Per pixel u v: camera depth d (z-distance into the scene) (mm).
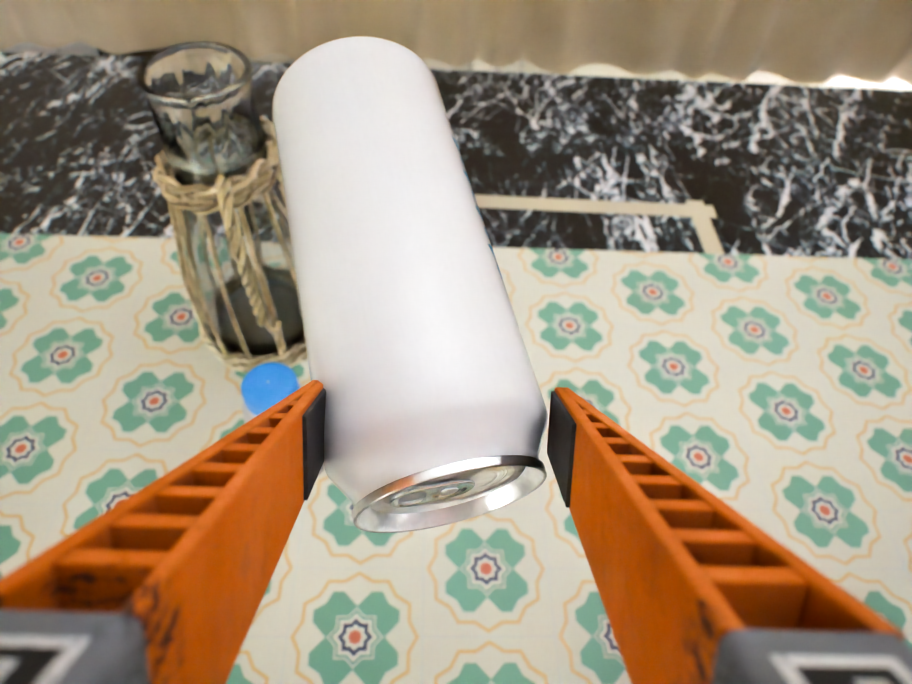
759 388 579
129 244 648
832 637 69
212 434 521
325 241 183
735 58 896
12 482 486
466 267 177
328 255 181
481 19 868
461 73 889
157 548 90
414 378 155
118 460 502
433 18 861
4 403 528
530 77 892
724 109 869
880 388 586
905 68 934
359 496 162
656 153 798
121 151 744
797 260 686
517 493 189
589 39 890
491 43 883
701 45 875
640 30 865
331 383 167
